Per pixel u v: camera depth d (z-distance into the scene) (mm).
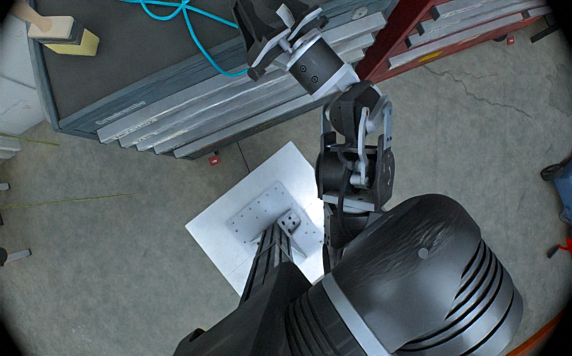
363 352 144
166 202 1358
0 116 1129
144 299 1346
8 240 1353
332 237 362
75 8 446
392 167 355
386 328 151
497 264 157
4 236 1353
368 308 155
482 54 1377
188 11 445
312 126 1367
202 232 885
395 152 1364
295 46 300
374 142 1365
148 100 491
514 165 1362
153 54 443
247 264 882
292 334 169
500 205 1357
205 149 1093
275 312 183
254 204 877
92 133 517
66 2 446
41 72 436
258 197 877
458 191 1359
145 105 506
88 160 1364
